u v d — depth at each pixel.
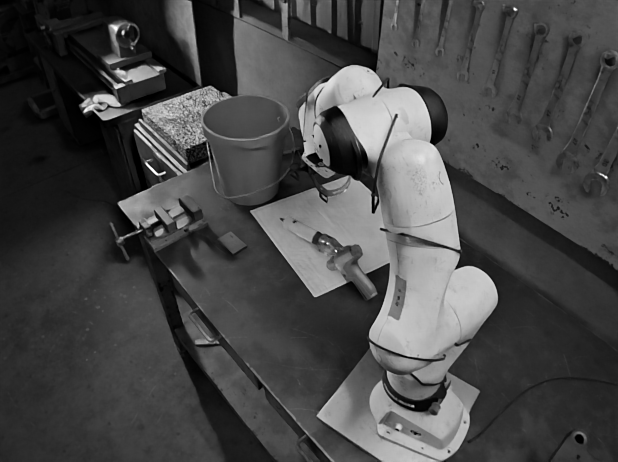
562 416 0.975
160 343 2.047
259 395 1.701
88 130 3.147
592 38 0.890
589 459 0.758
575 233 1.137
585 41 0.892
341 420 0.959
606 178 0.973
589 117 0.948
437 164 0.631
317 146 0.696
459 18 1.122
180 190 1.513
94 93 2.203
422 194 0.627
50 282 2.267
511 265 1.407
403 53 1.318
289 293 1.219
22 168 2.968
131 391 1.867
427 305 0.673
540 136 1.099
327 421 0.957
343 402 0.990
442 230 0.648
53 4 2.353
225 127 1.458
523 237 1.324
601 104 0.941
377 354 0.701
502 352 1.102
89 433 1.717
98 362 1.955
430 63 1.261
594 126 0.977
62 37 2.401
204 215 1.428
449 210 0.650
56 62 2.490
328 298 1.212
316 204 1.482
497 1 1.021
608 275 1.147
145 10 2.319
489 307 0.749
